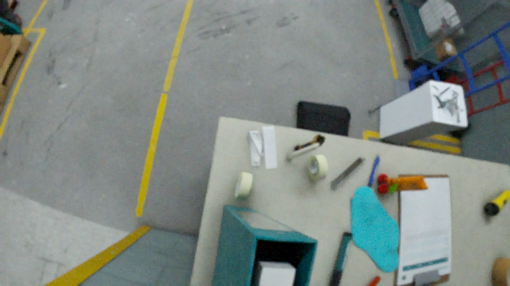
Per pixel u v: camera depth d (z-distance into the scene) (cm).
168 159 147.0
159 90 161.5
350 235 39.9
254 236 16.7
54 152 148.7
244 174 42.2
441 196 42.1
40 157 147.6
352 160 46.7
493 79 112.7
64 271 123.4
